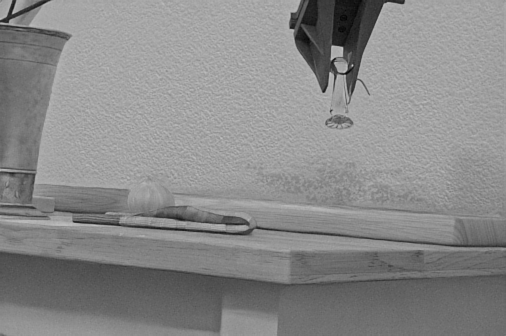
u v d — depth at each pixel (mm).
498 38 1737
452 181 1762
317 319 1121
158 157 2014
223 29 1963
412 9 1804
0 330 1203
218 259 1041
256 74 1929
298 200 1883
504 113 1728
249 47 1938
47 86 1259
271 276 1015
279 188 1900
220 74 1962
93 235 1107
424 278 1216
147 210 1451
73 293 1161
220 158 1955
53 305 1172
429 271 1221
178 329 1101
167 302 1108
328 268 1057
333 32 1396
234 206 1481
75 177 2096
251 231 1243
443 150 1770
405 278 1180
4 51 1225
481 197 1739
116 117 2059
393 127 1811
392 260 1155
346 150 1847
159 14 2026
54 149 2121
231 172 1944
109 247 1097
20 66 1231
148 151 2024
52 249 1129
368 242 1287
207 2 1980
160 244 1071
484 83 1745
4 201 1241
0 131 1235
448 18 1776
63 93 2117
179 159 1993
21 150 1245
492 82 1739
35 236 1139
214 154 1961
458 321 1376
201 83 1979
